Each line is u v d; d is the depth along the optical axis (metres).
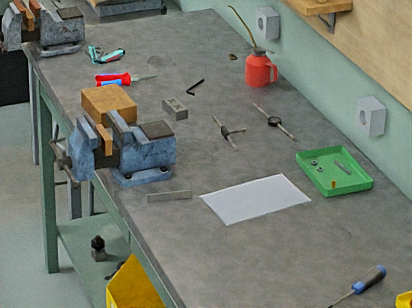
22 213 4.326
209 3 3.880
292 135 3.038
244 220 2.677
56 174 4.594
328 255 2.562
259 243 2.596
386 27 2.725
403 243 2.614
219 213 2.696
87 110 3.126
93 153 2.744
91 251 3.764
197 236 2.613
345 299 2.416
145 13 4.112
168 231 2.627
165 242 2.586
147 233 2.616
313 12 2.825
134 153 2.794
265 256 2.551
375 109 2.824
